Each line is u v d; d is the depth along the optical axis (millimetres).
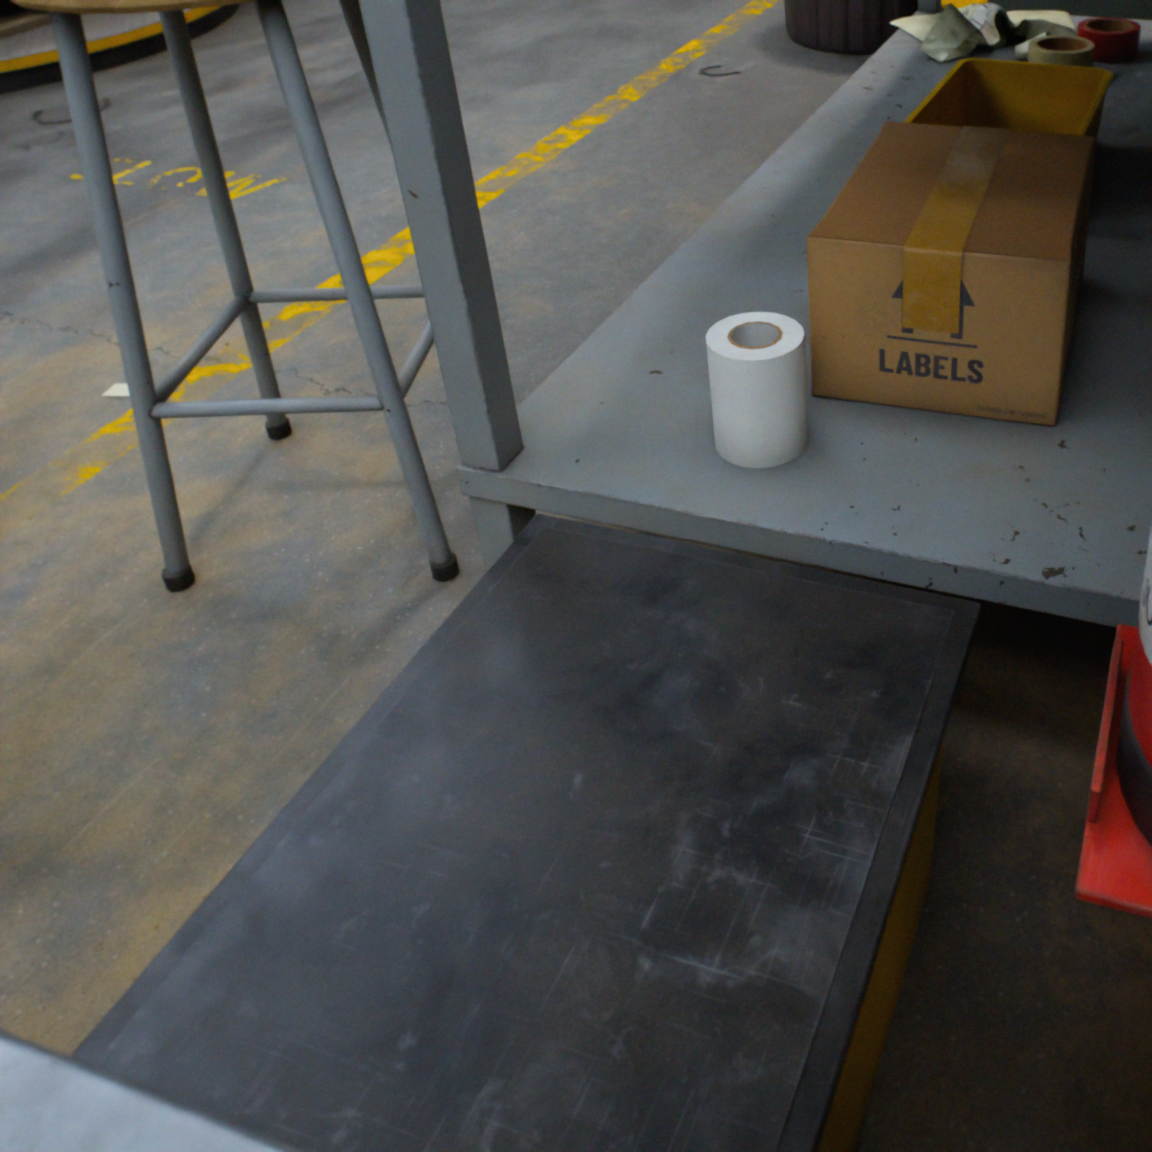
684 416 1026
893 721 704
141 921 887
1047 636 1129
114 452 1429
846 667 743
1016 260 931
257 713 1063
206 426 1475
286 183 2184
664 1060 534
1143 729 412
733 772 673
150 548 1269
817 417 1021
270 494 1350
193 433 1462
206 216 2055
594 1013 553
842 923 591
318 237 1970
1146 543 867
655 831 640
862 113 1718
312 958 580
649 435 1001
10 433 1469
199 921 600
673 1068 531
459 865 624
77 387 1562
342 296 1334
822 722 704
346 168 2246
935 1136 747
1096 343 1124
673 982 566
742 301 1211
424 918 597
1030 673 1088
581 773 674
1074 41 1872
